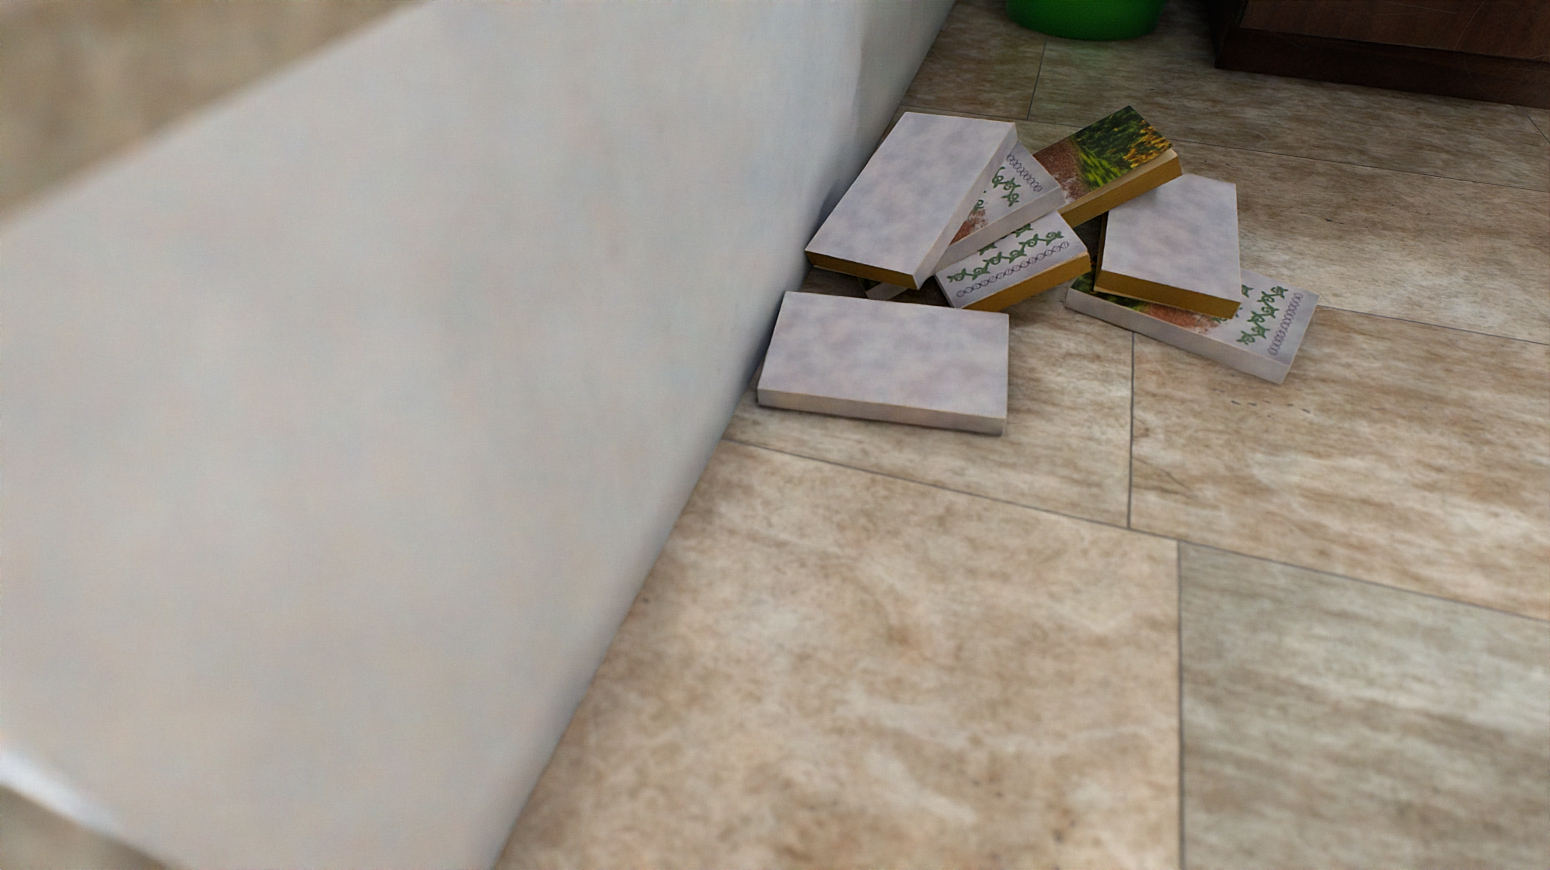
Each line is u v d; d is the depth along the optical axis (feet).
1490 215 2.578
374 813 0.925
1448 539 1.641
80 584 0.547
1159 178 2.212
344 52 0.668
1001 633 1.514
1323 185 2.729
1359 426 1.885
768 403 1.964
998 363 1.950
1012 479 1.790
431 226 0.819
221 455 0.638
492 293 0.943
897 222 2.195
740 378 1.956
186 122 0.552
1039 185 2.132
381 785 0.927
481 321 0.934
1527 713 1.365
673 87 1.278
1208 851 1.226
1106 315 2.180
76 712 0.561
